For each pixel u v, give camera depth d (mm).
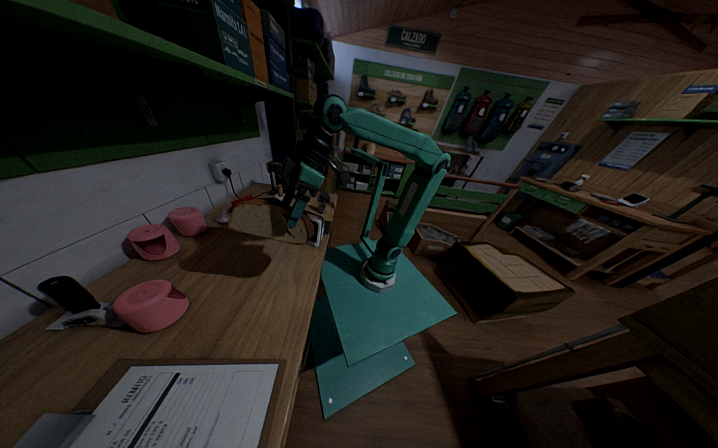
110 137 417
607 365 566
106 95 403
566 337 1380
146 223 522
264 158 1168
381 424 835
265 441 254
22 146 309
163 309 334
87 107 377
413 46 2396
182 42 414
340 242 1984
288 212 332
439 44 2387
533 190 2495
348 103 2831
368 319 607
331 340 1093
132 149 460
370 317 615
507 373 852
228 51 434
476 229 2240
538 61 2449
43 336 321
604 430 757
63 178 363
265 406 281
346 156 3330
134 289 330
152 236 453
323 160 299
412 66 2529
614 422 736
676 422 559
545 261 2273
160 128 518
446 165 437
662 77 1901
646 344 504
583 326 1493
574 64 2455
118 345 325
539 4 2153
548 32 2285
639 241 1623
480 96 2627
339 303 643
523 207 3095
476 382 1007
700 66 2395
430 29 2310
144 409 263
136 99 447
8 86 289
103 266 442
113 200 443
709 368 402
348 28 2245
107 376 287
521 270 1320
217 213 726
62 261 377
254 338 362
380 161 669
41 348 307
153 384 285
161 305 329
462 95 2599
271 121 1134
